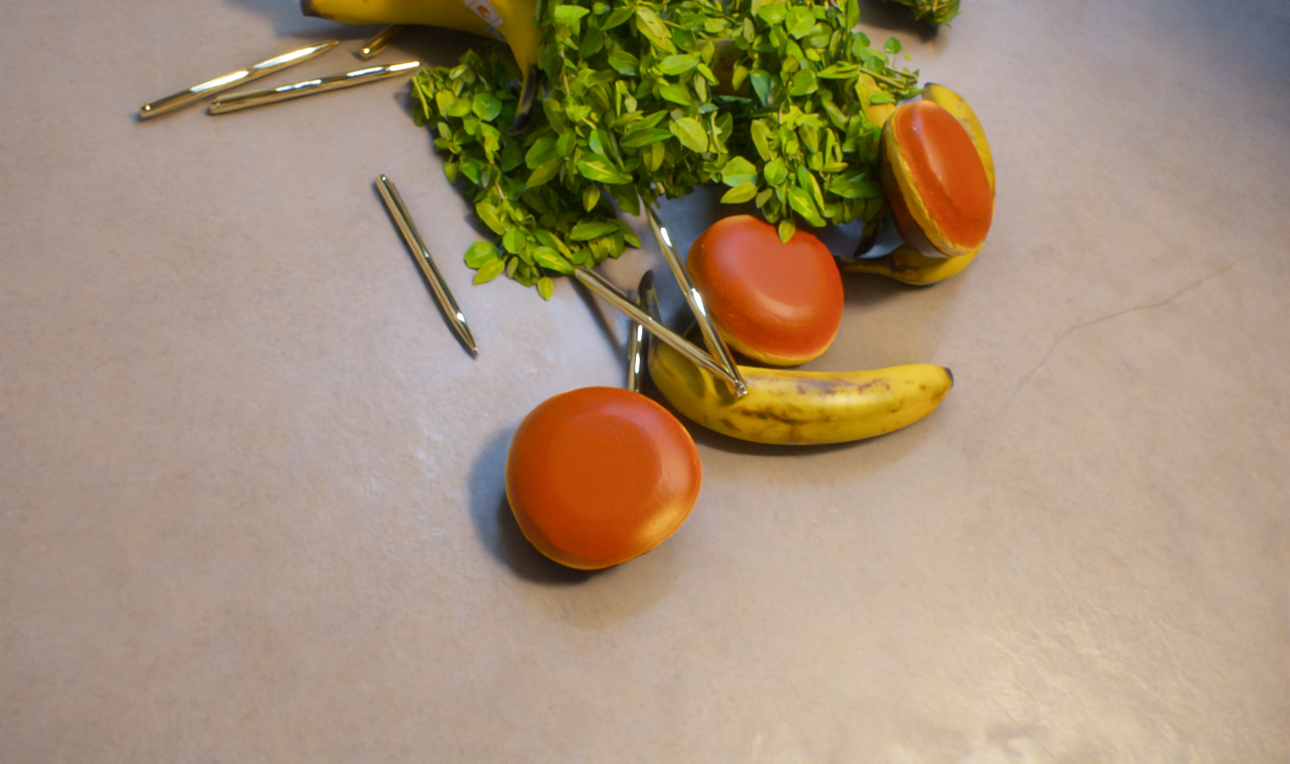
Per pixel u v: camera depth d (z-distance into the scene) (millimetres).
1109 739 549
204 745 465
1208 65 867
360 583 515
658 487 516
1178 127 818
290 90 654
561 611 527
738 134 699
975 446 627
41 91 626
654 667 522
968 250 626
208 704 473
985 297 689
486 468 559
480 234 636
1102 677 567
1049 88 812
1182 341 704
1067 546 604
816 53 636
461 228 635
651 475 517
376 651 500
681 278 590
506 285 621
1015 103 795
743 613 546
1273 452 670
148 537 506
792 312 590
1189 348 702
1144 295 719
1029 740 541
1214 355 703
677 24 632
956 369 654
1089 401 662
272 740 471
